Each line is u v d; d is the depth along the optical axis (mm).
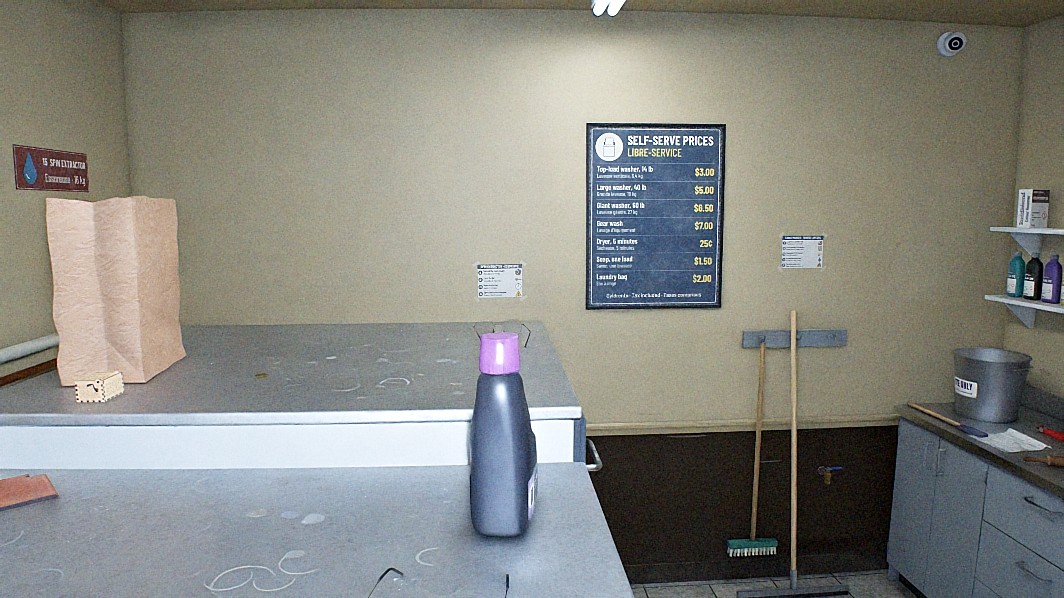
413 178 2889
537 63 2854
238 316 2925
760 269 3029
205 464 1069
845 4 2707
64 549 767
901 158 2998
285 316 2937
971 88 2973
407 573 731
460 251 2942
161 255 1339
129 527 828
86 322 1210
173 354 1412
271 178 2855
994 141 3012
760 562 3222
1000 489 2407
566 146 2908
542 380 1262
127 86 2768
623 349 3042
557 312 3003
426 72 2833
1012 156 3027
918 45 2933
